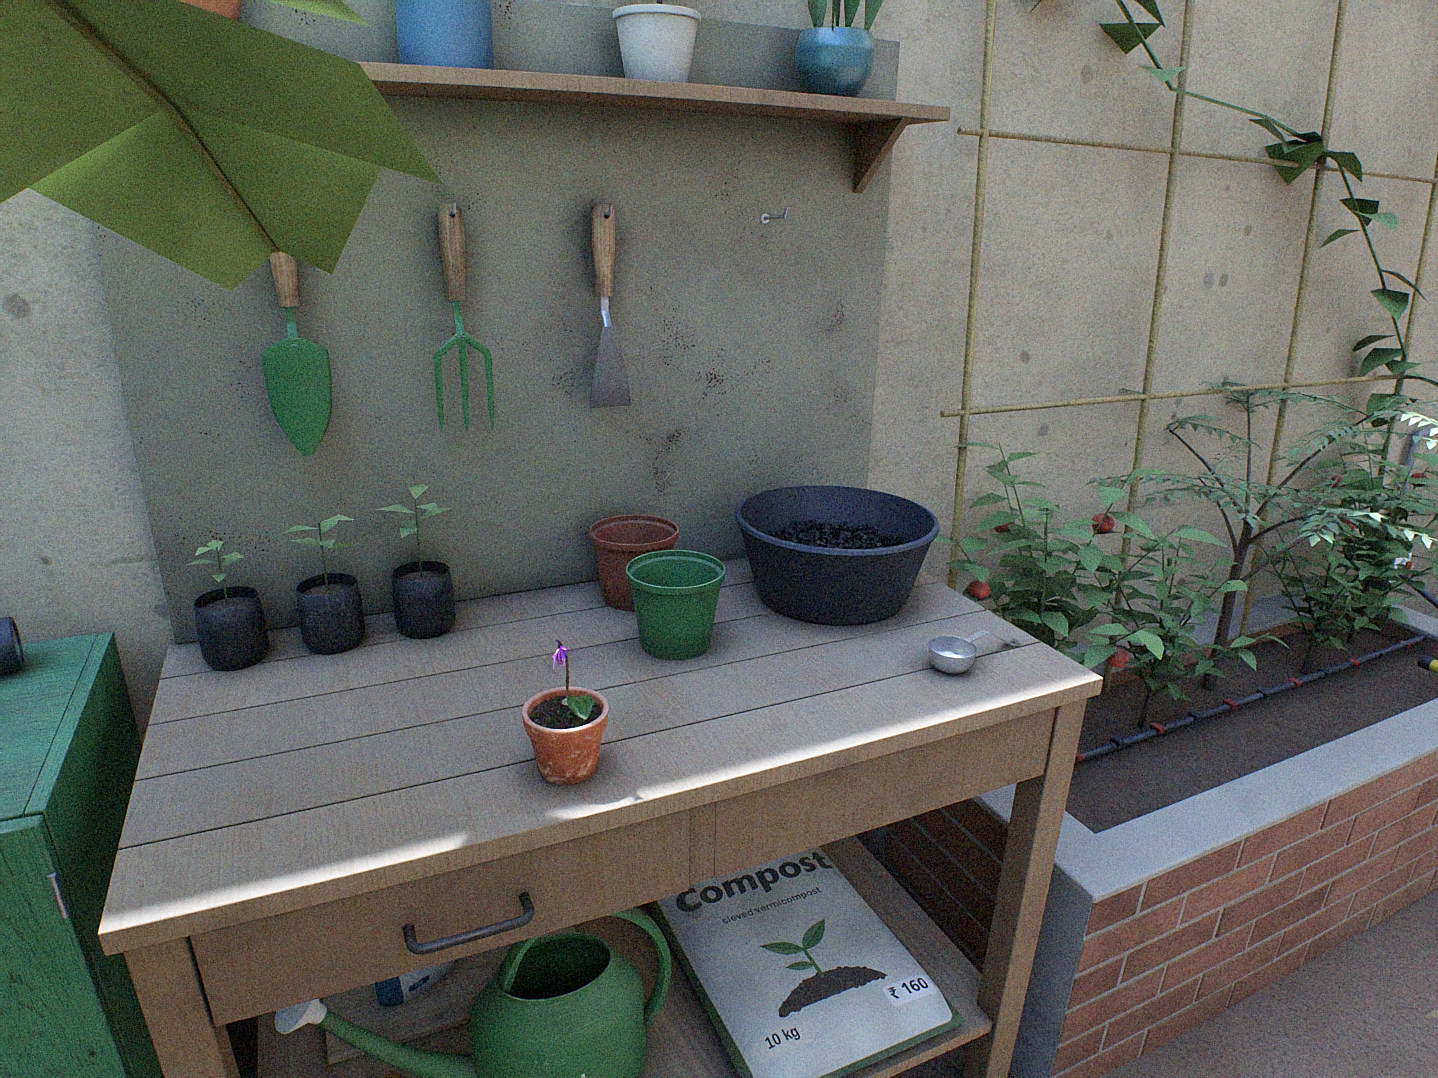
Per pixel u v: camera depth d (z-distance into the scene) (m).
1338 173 1.860
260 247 0.755
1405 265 2.069
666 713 1.027
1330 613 1.896
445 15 0.938
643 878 0.915
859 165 1.328
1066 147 1.535
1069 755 1.162
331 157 0.641
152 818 0.823
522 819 0.842
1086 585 1.631
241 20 0.963
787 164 1.293
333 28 1.004
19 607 1.089
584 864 0.876
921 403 1.582
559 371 1.252
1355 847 1.604
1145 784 1.581
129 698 1.153
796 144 1.289
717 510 1.435
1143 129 1.594
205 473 1.101
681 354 1.321
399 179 1.087
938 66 1.382
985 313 1.577
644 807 0.877
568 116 1.145
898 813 1.062
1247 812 1.424
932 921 1.519
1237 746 1.699
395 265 1.117
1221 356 1.883
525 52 1.098
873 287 1.422
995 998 1.310
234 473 1.116
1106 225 1.630
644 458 1.351
